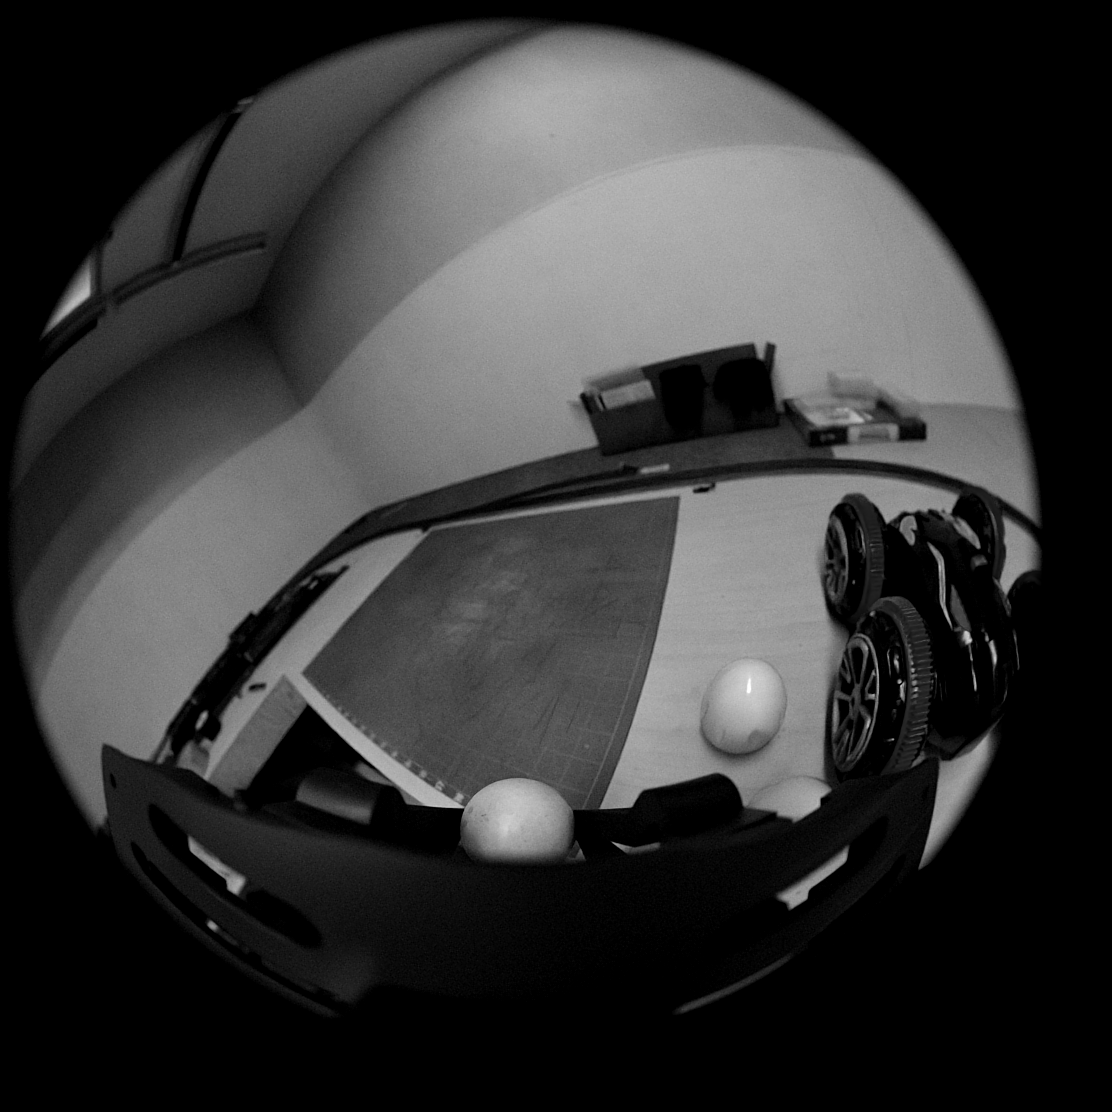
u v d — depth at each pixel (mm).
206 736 386
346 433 1138
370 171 421
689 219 339
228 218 312
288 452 1151
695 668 230
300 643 596
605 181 343
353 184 457
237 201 273
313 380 1058
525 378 720
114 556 485
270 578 1063
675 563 340
